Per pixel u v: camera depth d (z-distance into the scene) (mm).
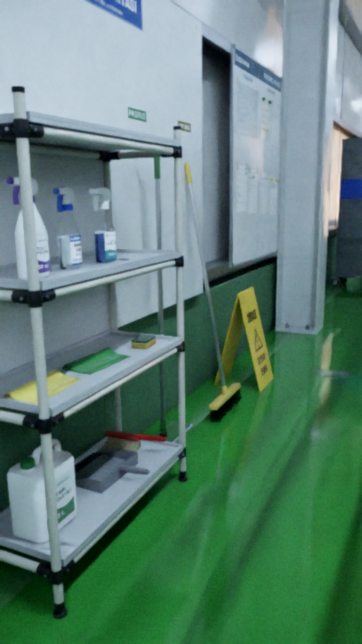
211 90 3451
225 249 3925
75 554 1580
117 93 2180
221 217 3799
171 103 2604
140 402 2707
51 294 1374
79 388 1604
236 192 3517
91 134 1481
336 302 5976
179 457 2198
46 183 1840
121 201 2278
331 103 4340
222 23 3516
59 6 1821
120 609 1573
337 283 7006
